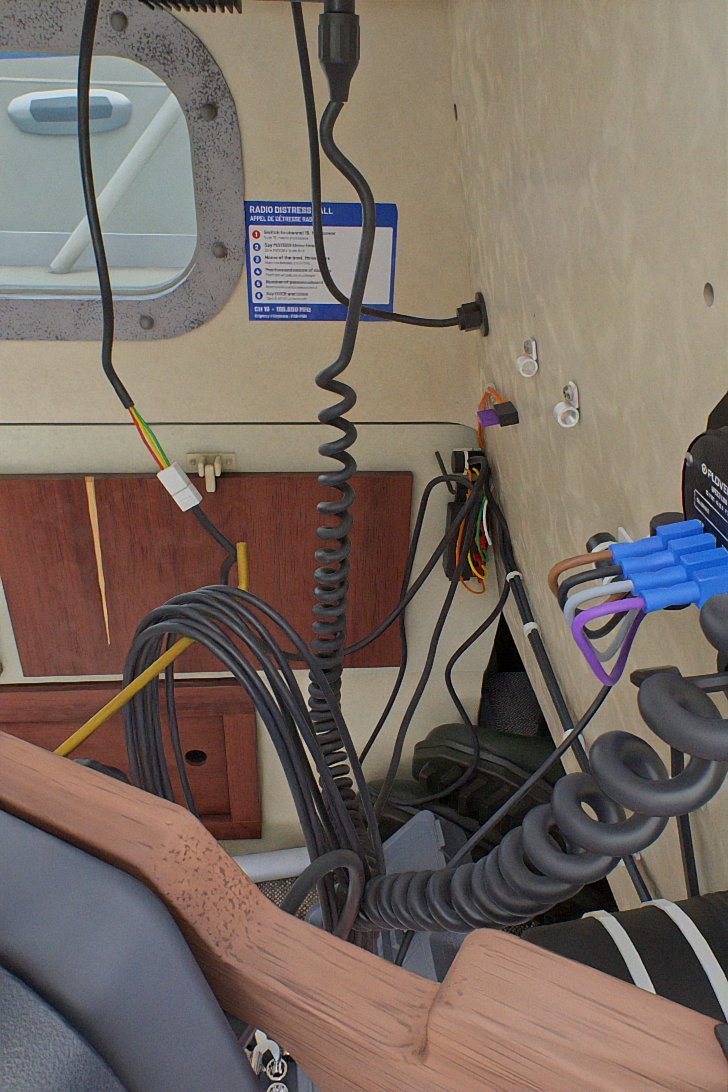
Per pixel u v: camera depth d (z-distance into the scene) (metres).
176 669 0.879
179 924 0.212
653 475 0.313
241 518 0.795
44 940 0.161
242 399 0.750
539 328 0.449
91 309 0.689
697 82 0.216
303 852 0.978
